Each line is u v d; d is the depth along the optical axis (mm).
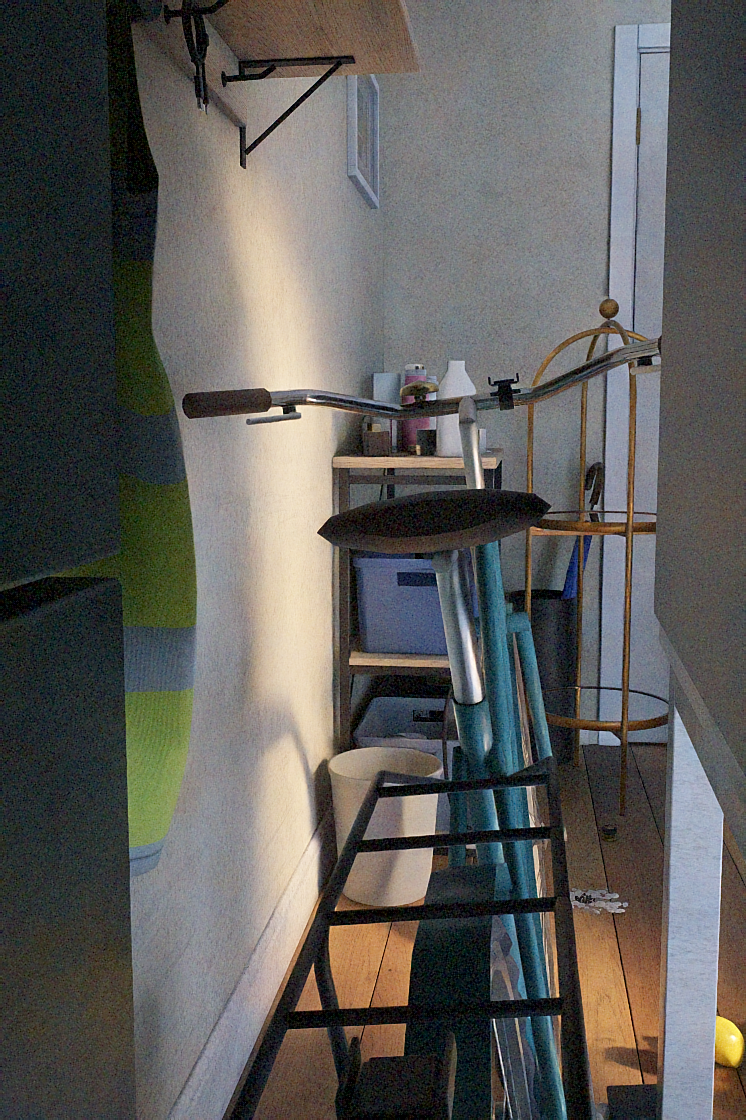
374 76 2896
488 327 3307
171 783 853
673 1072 1102
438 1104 385
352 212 2707
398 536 743
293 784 2100
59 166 148
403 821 2230
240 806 1702
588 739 3411
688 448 858
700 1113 1103
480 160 3255
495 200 3262
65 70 150
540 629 3152
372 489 3140
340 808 2271
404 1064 405
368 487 3058
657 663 3360
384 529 743
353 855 661
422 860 2277
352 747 2835
